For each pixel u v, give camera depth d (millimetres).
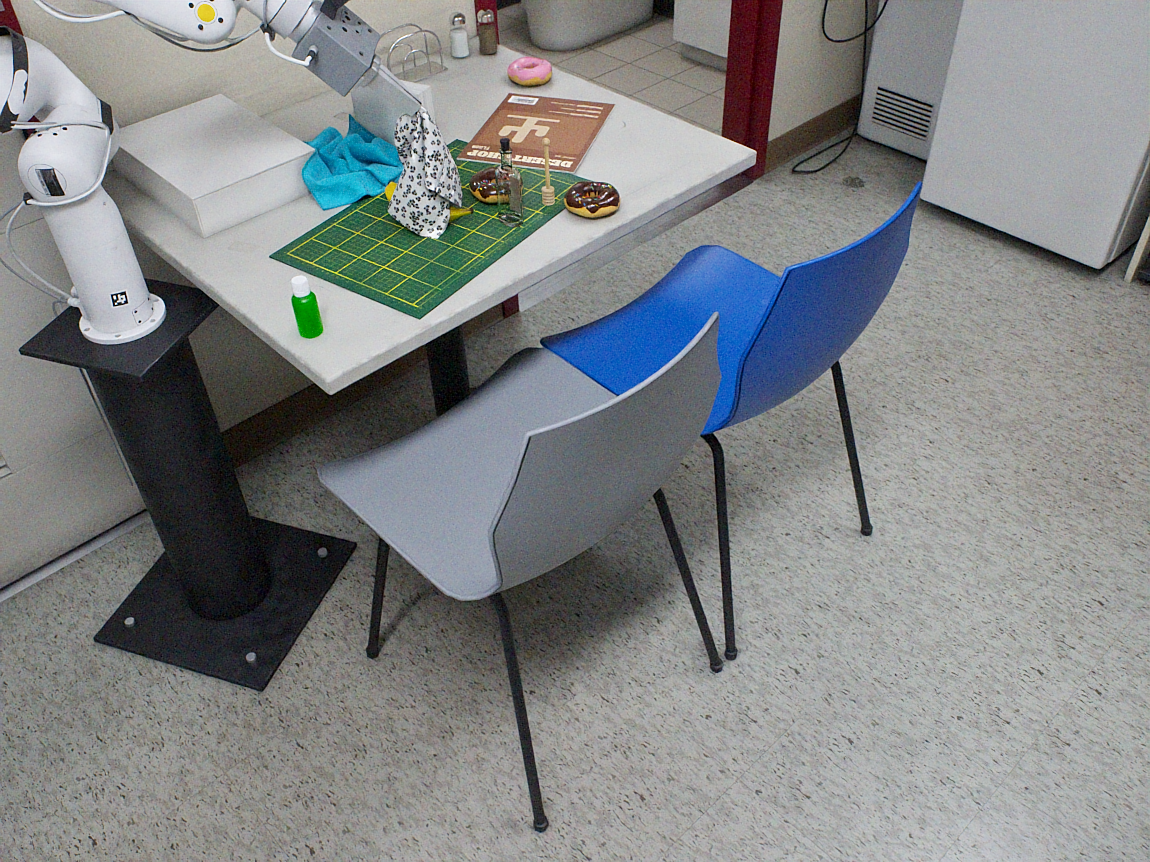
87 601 2010
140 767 1739
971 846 1601
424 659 1888
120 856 1624
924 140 3178
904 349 2536
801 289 1418
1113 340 2541
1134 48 2372
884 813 1645
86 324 1553
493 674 1860
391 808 1673
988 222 2865
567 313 2685
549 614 1957
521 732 1546
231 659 1884
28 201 1387
